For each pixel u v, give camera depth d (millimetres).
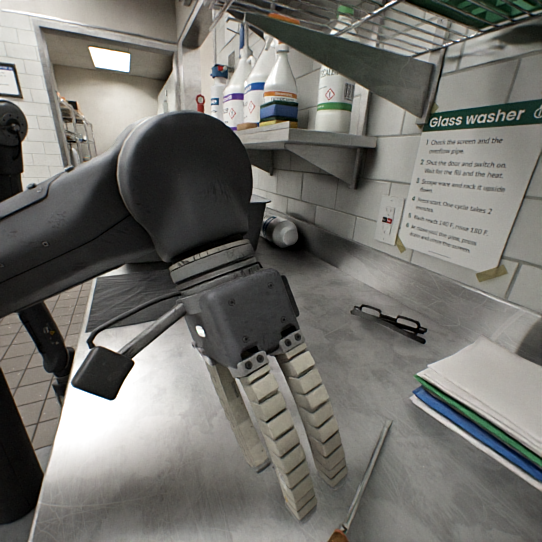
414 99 553
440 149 561
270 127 652
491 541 251
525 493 290
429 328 579
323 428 182
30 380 1579
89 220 185
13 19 2180
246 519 258
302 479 176
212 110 1524
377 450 315
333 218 899
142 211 172
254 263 209
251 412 368
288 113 659
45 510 258
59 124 2517
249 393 172
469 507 275
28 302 229
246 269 192
